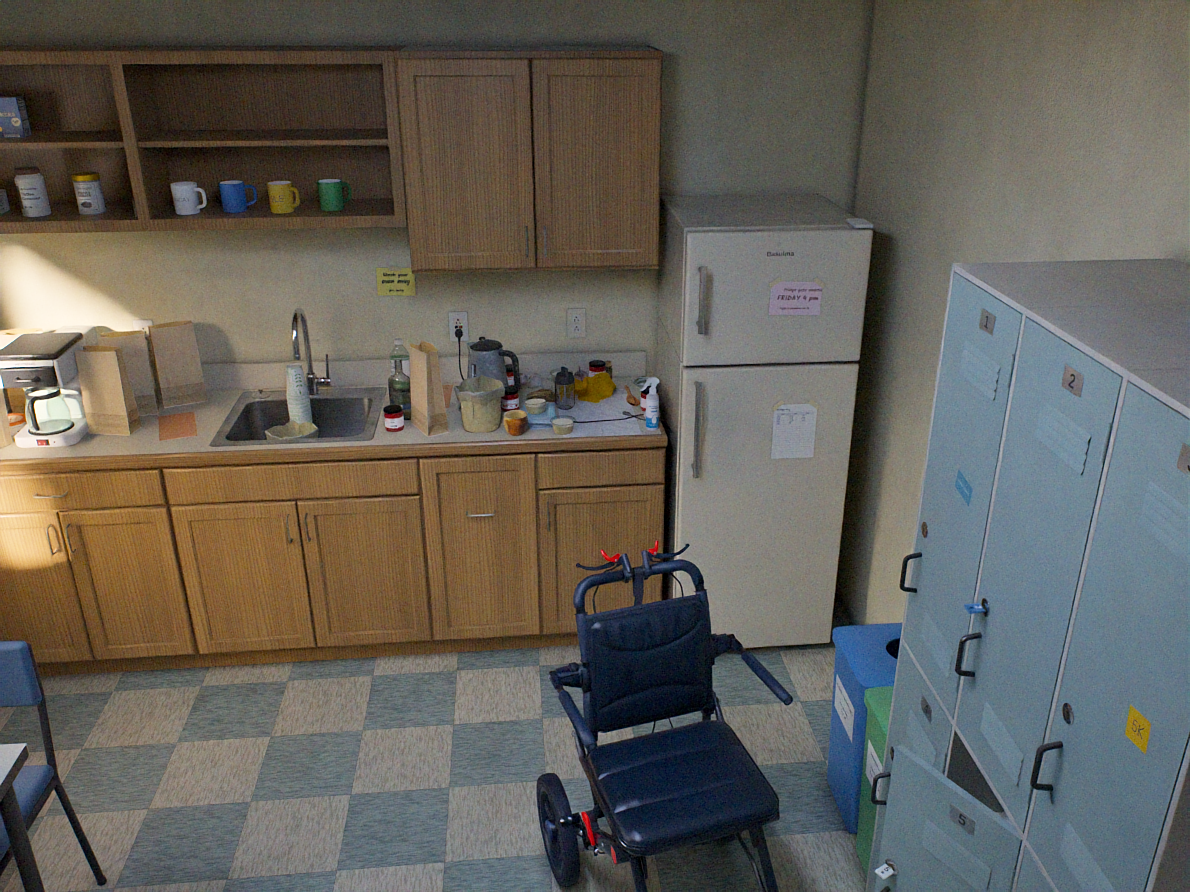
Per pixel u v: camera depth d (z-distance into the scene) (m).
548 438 3.491
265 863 2.958
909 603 2.269
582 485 3.576
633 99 3.324
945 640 2.081
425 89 3.244
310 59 3.185
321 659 3.850
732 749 2.647
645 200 3.453
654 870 2.942
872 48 3.625
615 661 2.619
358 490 3.492
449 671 3.792
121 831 3.067
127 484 3.392
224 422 3.594
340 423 3.855
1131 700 1.446
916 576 2.222
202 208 3.499
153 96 3.437
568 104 3.309
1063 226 2.418
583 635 2.607
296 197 3.407
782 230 3.238
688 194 3.802
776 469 3.563
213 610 3.626
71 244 3.639
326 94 3.521
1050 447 1.632
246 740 3.440
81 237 3.633
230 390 3.889
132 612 3.595
